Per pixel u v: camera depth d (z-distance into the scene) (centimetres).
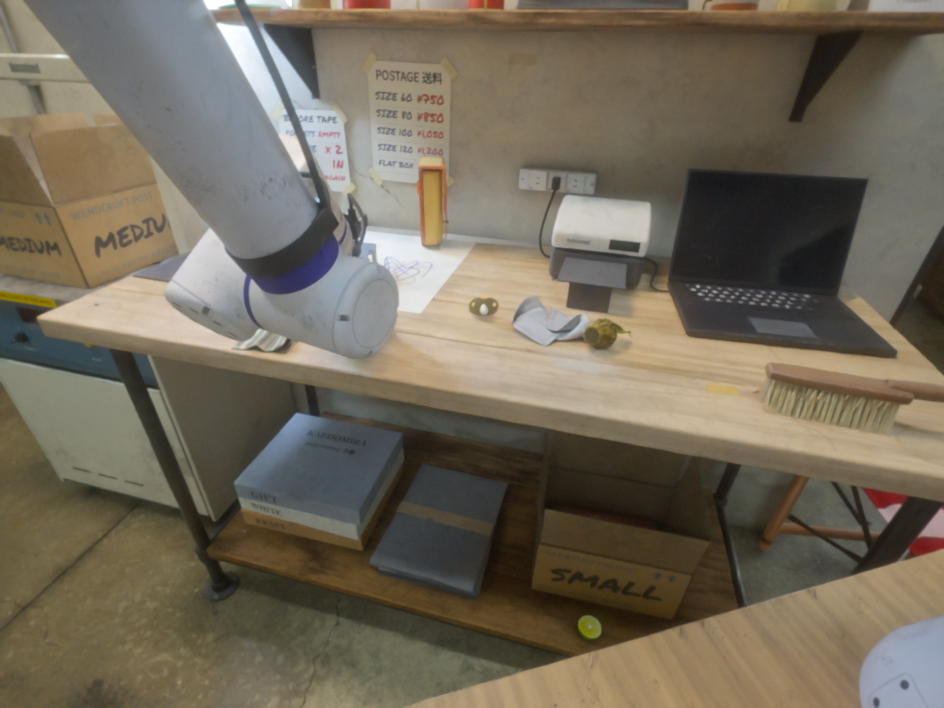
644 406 65.6
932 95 90.7
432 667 117.7
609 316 88.9
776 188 92.9
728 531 133.6
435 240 116.8
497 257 114.4
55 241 107.2
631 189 112.6
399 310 88.8
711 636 42.1
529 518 132.5
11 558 140.2
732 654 40.8
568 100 106.6
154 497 146.0
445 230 120.3
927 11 71.3
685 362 75.6
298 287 42.3
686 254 98.4
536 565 109.5
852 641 42.0
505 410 67.1
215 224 36.5
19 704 109.0
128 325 81.7
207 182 33.1
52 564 138.9
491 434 163.2
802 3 79.6
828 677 39.5
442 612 109.3
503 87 108.6
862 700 37.8
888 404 67.3
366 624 126.3
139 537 147.4
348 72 115.4
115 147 111.5
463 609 110.0
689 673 39.5
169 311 86.5
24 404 137.8
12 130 116.5
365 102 118.0
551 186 111.6
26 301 111.1
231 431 144.6
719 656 40.7
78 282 112.0
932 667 33.9
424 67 110.3
